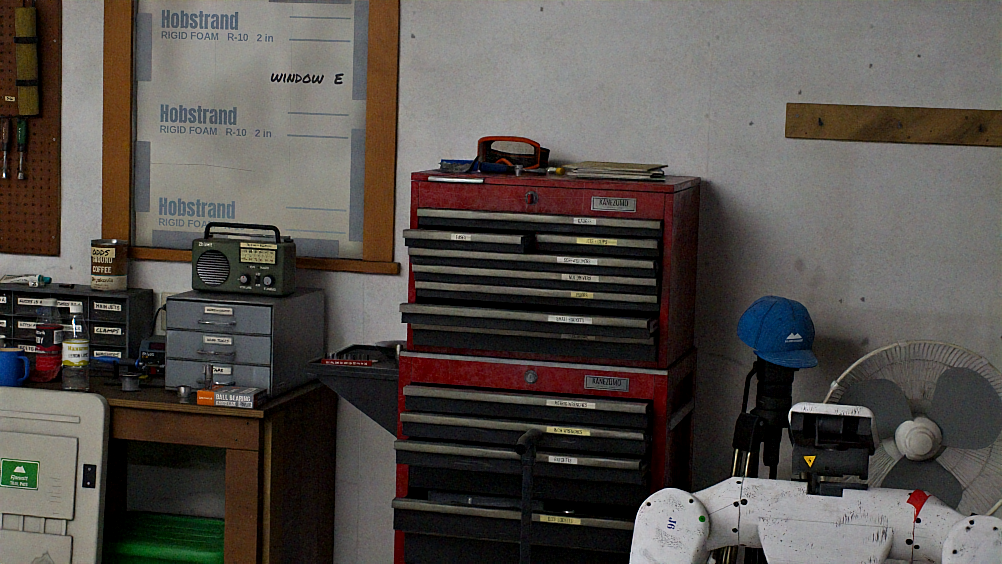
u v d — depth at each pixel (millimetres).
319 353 5304
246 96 5377
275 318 4964
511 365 4741
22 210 5545
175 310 5014
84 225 5528
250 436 4856
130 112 5442
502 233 5032
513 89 5170
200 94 5411
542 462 4622
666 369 4663
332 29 5295
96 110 5484
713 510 2816
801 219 5010
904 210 4942
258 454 4856
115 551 5086
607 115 5113
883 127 4915
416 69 5233
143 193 5483
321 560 5325
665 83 5065
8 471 4937
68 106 5504
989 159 4876
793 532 2791
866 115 4923
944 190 4911
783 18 4972
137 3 5444
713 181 5058
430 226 4849
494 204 4740
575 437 4642
